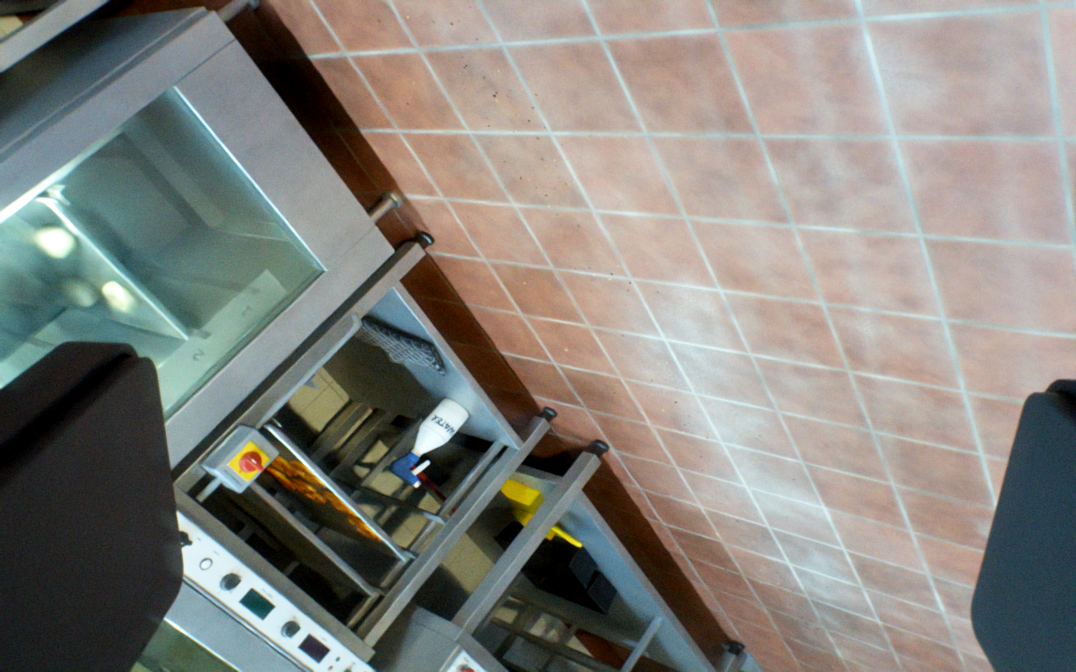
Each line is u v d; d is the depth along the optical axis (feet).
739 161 5.173
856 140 4.645
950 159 4.447
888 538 7.591
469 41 5.570
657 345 7.136
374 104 6.609
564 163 5.998
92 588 0.272
